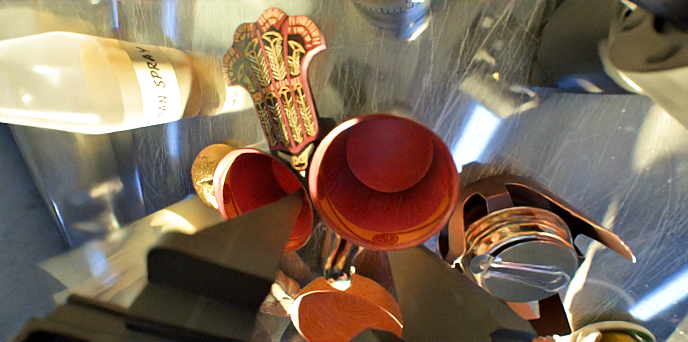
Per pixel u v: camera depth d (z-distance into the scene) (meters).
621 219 0.138
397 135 0.150
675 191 0.122
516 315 0.075
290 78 0.090
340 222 0.118
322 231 0.223
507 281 0.123
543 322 0.127
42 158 0.181
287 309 0.252
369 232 0.120
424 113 0.155
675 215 0.126
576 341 0.173
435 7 0.128
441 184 0.112
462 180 0.164
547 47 0.105
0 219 0.189
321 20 0.150
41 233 0.225
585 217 0.094
